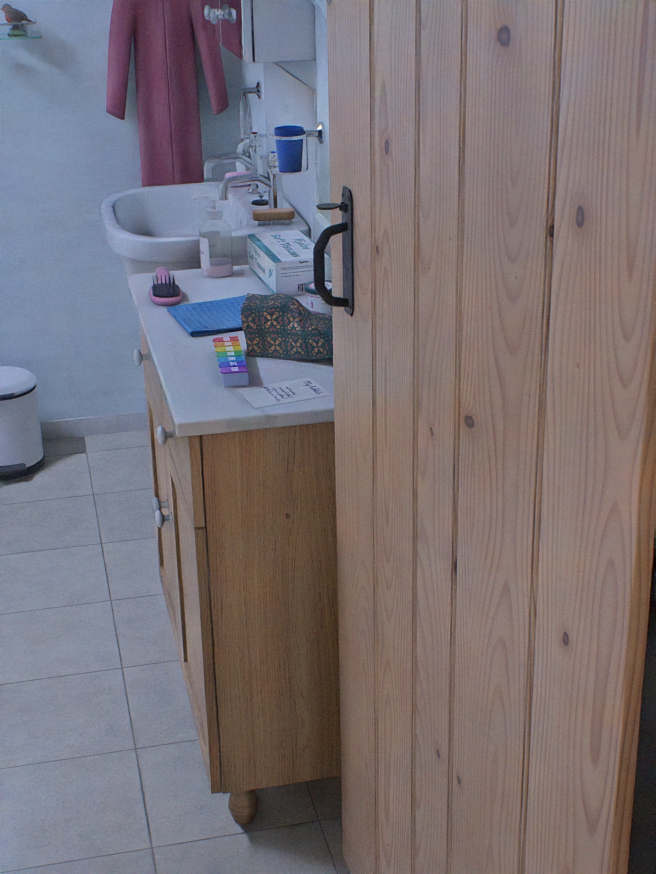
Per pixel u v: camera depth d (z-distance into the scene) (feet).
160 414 8.572
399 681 6.325
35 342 13.122
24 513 11.993
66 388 13.365
